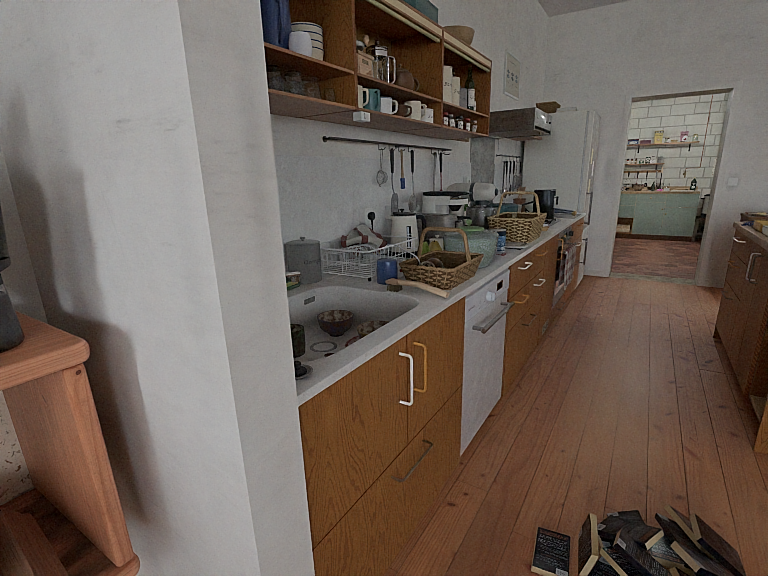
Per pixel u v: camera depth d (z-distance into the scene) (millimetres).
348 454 975
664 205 7415
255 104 606
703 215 7273
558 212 4135
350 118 1699
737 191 4206
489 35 3250
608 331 3339
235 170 592
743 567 1323
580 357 2884
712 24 3988
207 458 742
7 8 729
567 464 1828
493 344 1940
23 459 1014
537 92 4702
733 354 2475
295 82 1547
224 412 669
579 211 4206
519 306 2253
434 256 1754
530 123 2935
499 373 2106
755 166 4083
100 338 867
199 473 775
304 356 1332
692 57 4131
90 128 674
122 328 797
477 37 3055
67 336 726
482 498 1650
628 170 8069
